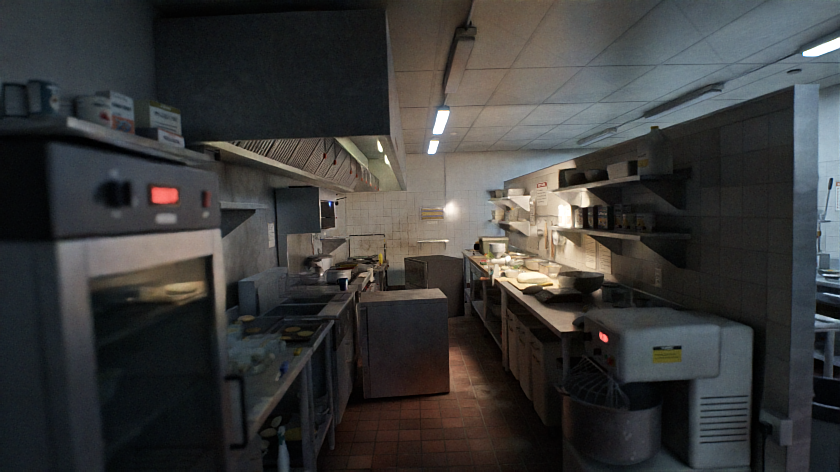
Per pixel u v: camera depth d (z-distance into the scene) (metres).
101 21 1.848
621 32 2.796
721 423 1.927
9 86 1.280
